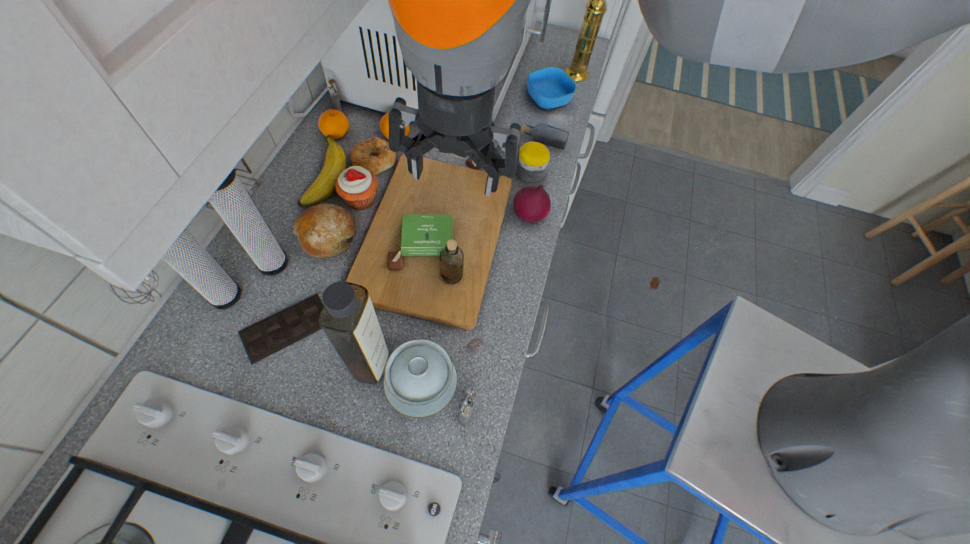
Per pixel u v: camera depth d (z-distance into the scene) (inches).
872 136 74.25
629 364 67.15
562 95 41.56
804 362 31.29
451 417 26.70
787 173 90.33
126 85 9.53
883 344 72.68
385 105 37.28
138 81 9.77
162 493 22.27
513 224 34.12
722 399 29.44
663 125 94.21
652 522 56.89
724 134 94.48
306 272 30.59
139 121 10.07
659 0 9.31
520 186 36.04
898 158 76.12
